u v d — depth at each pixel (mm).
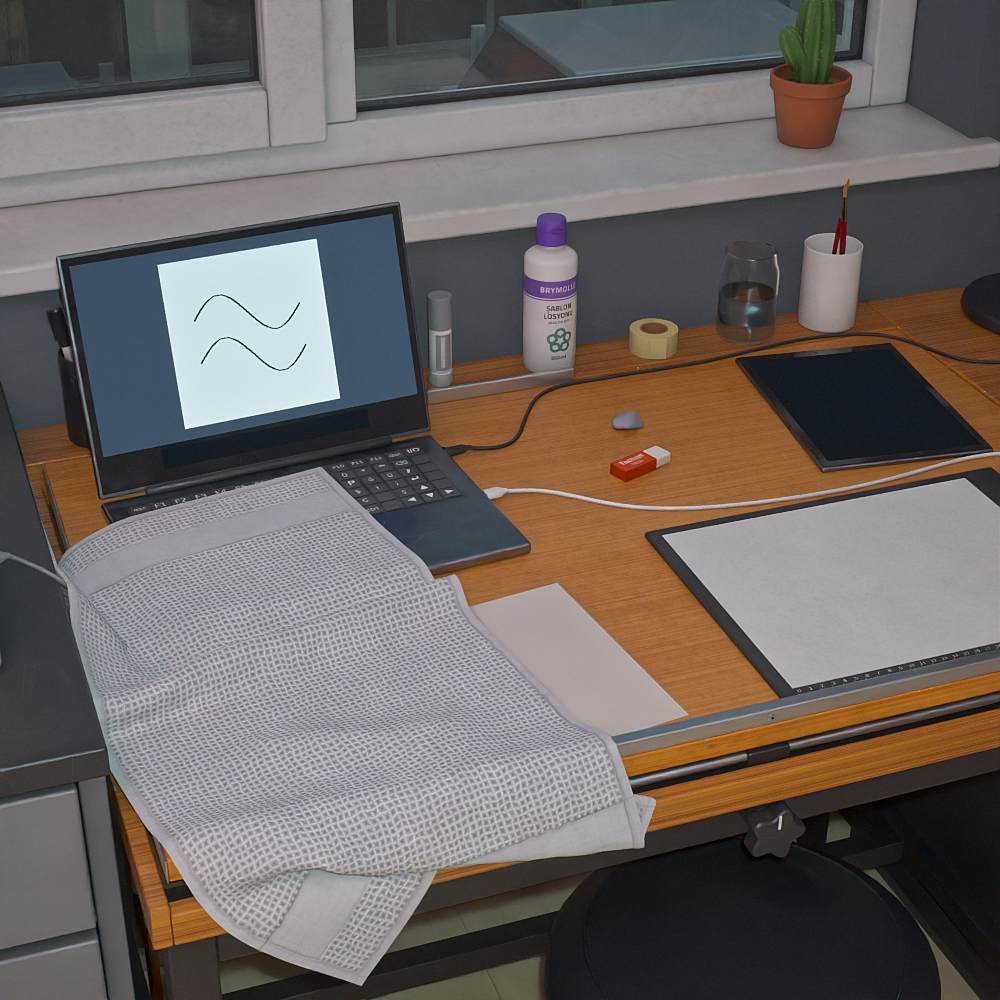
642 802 1355
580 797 1328
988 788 2028
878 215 2064
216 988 1336
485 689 1425
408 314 1737
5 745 1268
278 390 1698
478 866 1330
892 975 1528
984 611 1515
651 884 1622
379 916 1302
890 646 1470
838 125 2094
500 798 1308
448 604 1511
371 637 1477
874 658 1455
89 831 1320
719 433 1803
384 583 1540
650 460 1730
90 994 1369
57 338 1724
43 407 1826
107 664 1417
